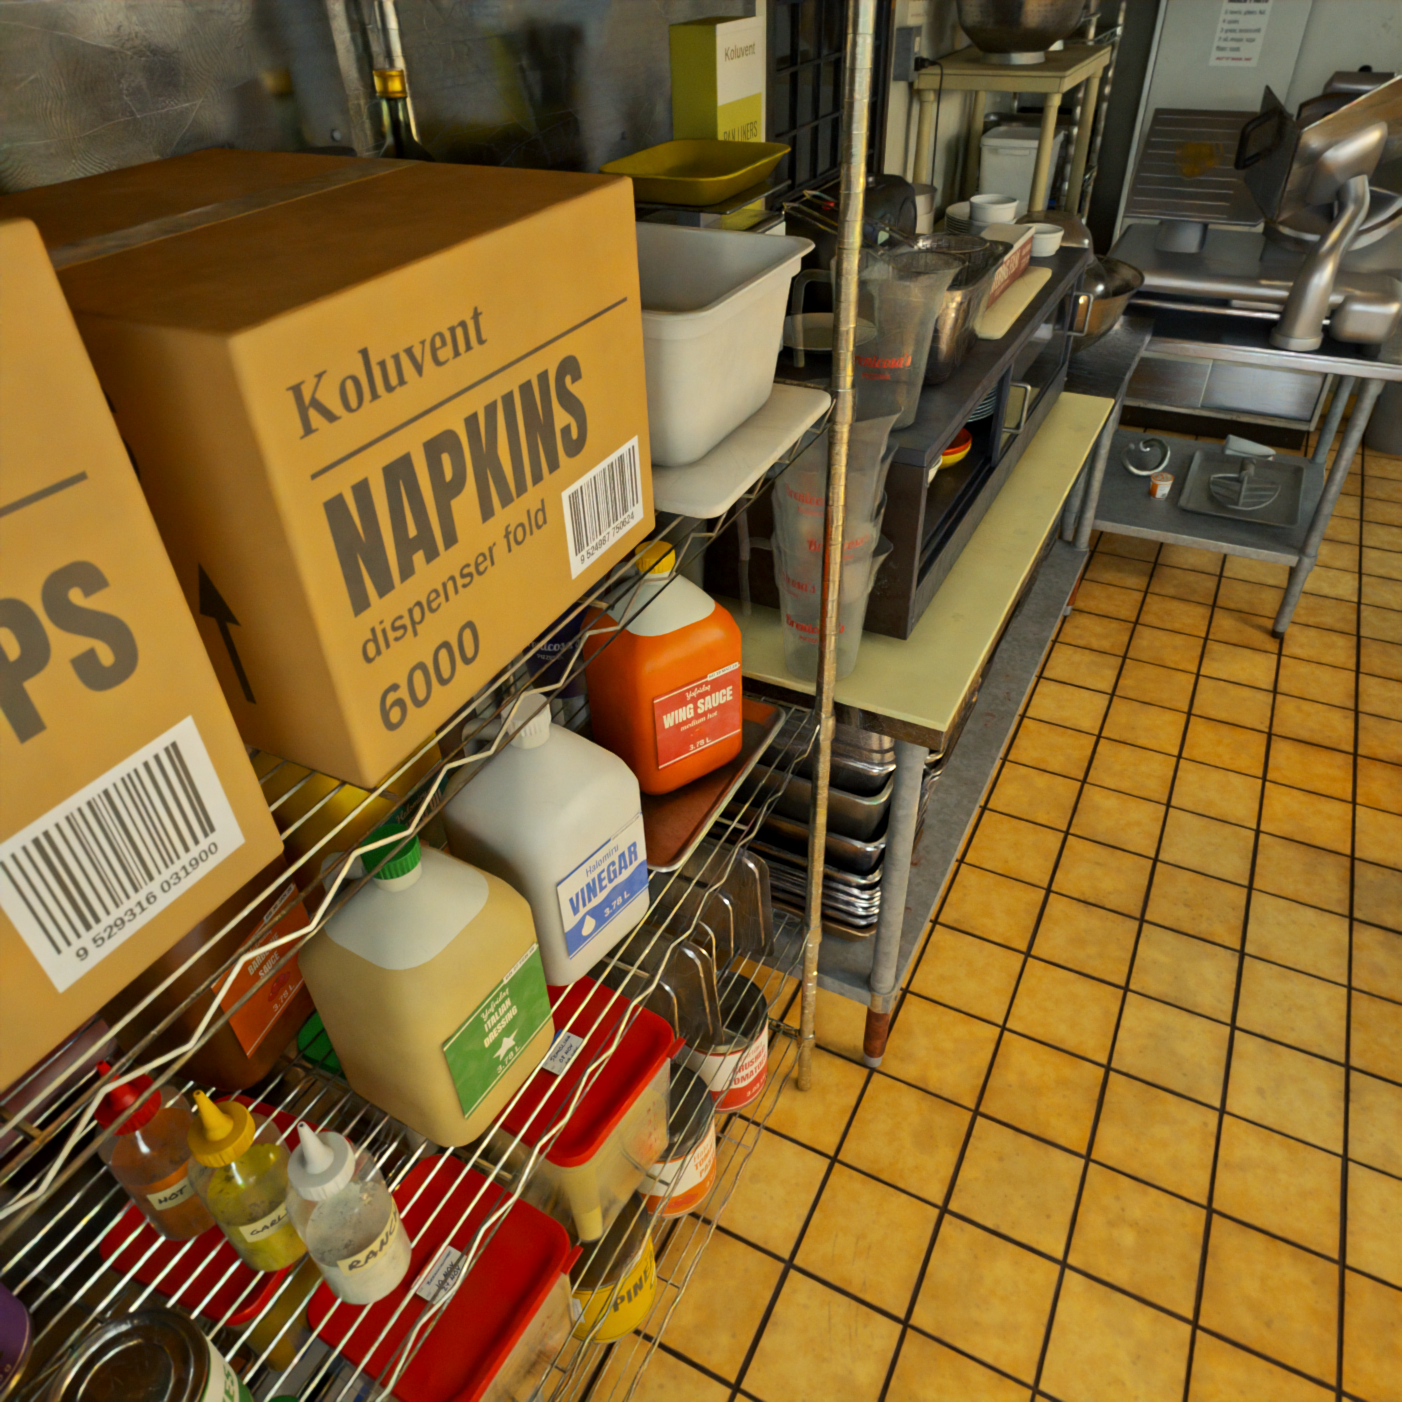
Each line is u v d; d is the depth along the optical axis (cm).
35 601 41.0
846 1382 154.0
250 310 47.5
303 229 60.0
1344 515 362.2
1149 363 409.4
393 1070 84.5
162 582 45.8
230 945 87.9
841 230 100.0
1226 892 227.2
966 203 298.1
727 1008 166.7
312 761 62.0
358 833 99.5
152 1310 69.7
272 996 94.6
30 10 82.6
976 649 148.1
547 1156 110.8
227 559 54.0
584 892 97.9
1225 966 211.6
